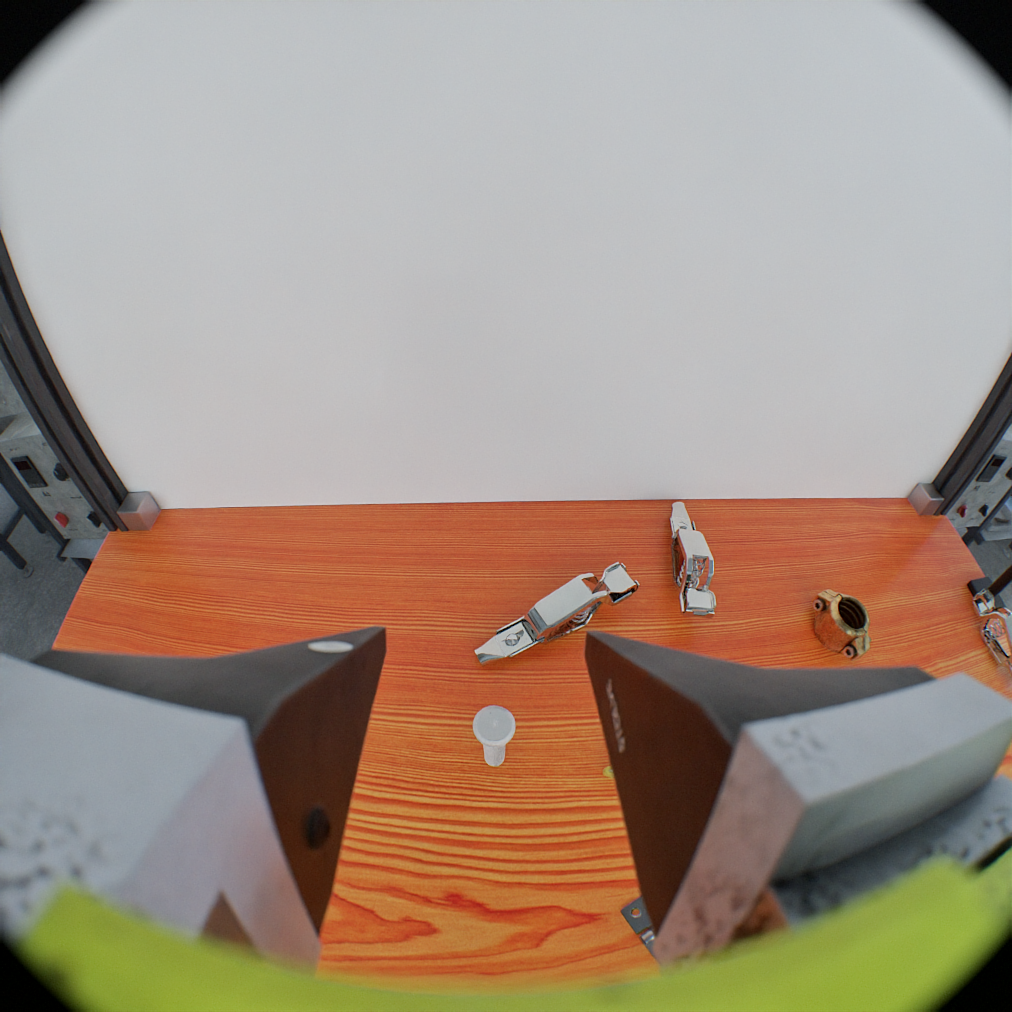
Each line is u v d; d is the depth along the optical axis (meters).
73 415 0.361
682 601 0.398
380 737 0.331
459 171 0.264
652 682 0.057
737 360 0.382
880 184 0.238
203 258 0.286
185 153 0.220
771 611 0.413
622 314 0.352
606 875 0.259
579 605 0.370
